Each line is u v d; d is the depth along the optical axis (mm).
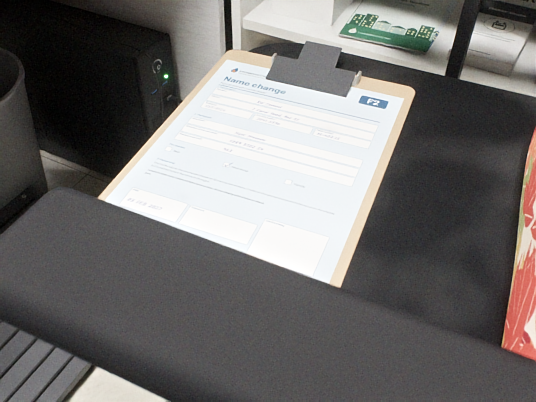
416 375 199
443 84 645
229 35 1493
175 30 1048
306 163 537
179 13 1018
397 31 961
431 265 451
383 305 222
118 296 223
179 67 1103
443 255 459
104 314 217
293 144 557
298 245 464
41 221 252
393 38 944
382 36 949
